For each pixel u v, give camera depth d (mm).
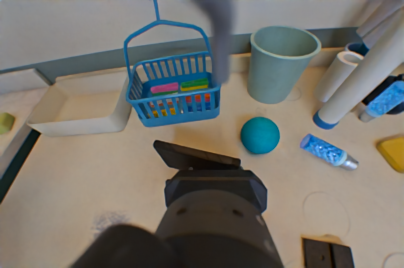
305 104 352
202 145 320
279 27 310
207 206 87
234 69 429
